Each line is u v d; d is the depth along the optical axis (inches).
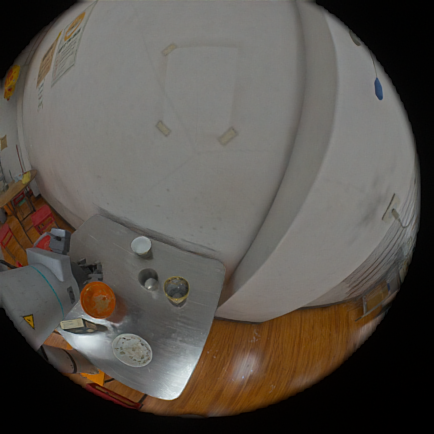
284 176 12.74
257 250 15.51
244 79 9.45
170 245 25.48
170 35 8.03
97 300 12.43
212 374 14.40
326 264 9.73
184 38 8.12
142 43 8.90
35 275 2.69
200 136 13.71
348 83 2.64
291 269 11.50
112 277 16.55
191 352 9.10
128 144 16.78
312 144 7.48
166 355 8.35
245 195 15.55
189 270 19.86
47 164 31.76
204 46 8.38
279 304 17.29
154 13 5.80
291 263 11.04
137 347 8.41
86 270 8.58
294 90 8.31
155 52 9.55
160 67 10.57
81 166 23.00
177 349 9.34
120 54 9.95
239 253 20.96
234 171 14.54
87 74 12.03
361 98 2.54
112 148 17.95
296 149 10.38
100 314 10.65
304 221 8.47
